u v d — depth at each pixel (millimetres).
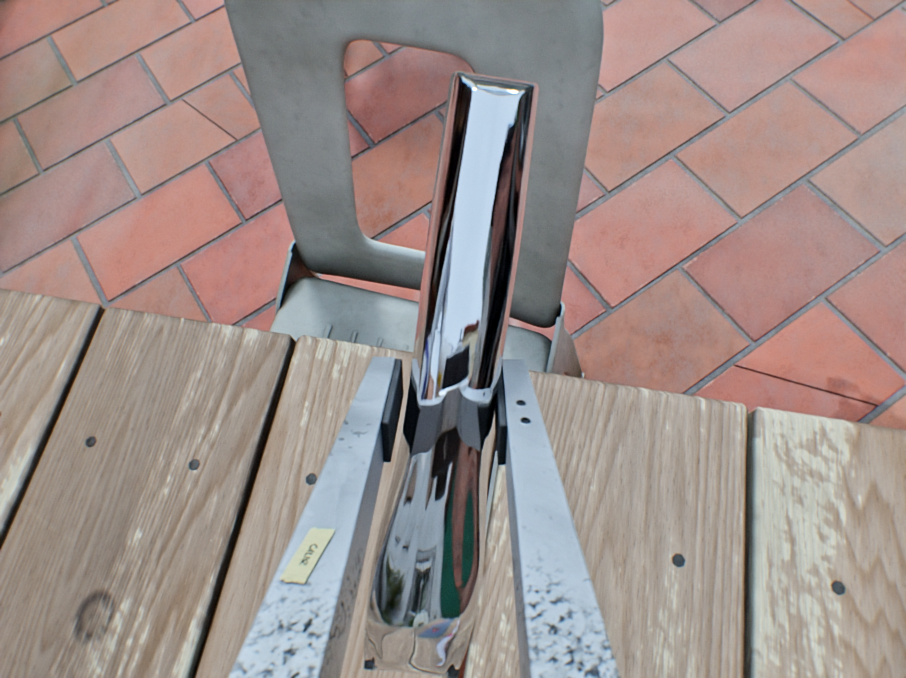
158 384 374
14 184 1472
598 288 1242
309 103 582
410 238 1324
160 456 356
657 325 1202
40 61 1622
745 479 326
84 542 341
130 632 322
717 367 1161
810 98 1376
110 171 1463
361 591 319
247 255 1343
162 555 335
